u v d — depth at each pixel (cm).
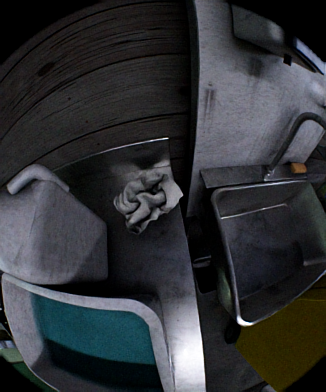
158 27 8.4
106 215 32.9
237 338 55.7
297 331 17.5
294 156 29.0
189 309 22.1
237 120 20.6
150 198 29.7
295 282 23.4
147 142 29.4
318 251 25.0
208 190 44.4
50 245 12.0
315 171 59.8
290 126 19.1
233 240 40.9
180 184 64.7
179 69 19.8
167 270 26.1
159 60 17.3
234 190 31.1
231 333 64.1
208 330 76.6
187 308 22.2
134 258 27.8
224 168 33.6
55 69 11.2
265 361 19.4
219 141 25.8
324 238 22.7
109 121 31.0
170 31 9.6
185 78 22.2
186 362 15.7
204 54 9.4
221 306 85.0
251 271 35.5
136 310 11.0
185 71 20.3
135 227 30.0
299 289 18.3
